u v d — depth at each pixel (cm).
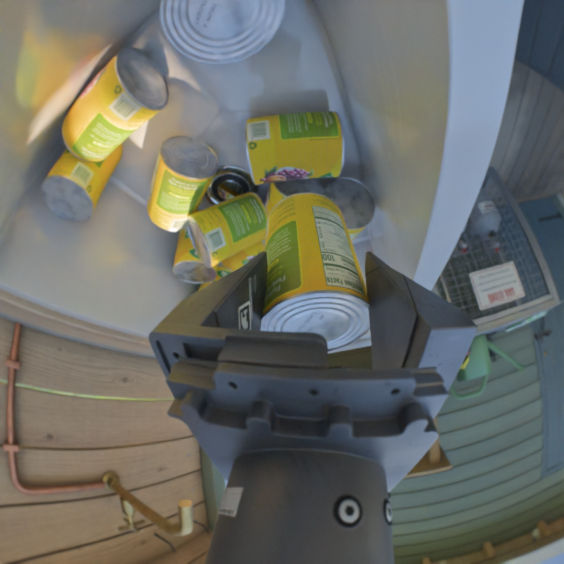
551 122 40.9
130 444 32.9
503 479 64.5
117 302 24.2
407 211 13.7
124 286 25.7
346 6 5.8
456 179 7.1
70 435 21.8
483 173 6.5
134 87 10.8
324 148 18.9
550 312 79.3
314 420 5.1
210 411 5.4
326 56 14.7
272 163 20.0
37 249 13.8
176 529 16.4
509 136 63.8
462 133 5.1
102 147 14.2
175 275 33.7
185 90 16.5
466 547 54.3
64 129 10.6
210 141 23.2
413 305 6.8
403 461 5.1
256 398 5.0
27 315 14.9
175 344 6.3
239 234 27.7
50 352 23.0
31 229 12.9
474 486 73.5
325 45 13.5
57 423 20.3
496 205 117.5
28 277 12.6
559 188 78.8
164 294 32.6
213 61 9.0
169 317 6.9
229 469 6.7
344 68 13.6
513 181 91.9
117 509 23.0
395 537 81.5
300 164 20.3
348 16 6.5
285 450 5.1
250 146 18.7
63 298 16.9
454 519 69.8
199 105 18.5
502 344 95.1
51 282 15.5
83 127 11.1
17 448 10.7
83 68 6.7
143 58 10.9
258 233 30.1
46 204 14.6
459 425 94.2
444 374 6.3
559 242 81.8
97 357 32.3
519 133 58.9
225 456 6.0
